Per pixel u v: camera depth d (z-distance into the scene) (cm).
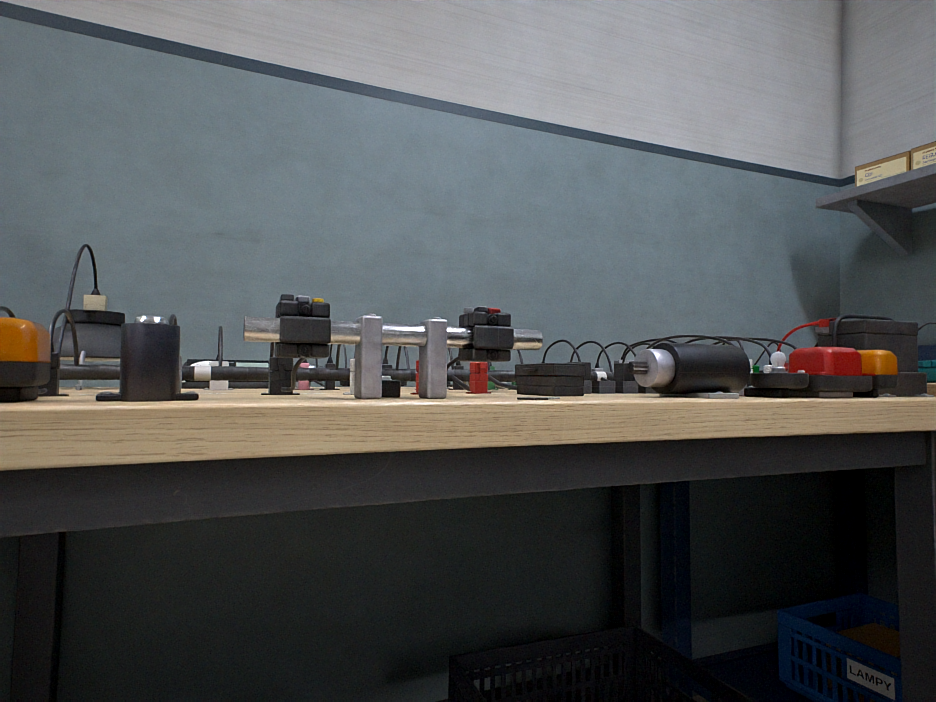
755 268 170.9
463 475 54.5
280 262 118.8
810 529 176.7
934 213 162.0
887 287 172.2
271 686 116.3
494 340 59.3
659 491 155.2
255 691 115.1
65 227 104.9
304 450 45.3
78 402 45.1
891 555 170.1
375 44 127.9
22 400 45.6
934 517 80.4
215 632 112.6
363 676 123.4
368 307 125.7
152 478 44.6
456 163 134.7
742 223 169.3
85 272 105.8
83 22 106.9
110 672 106.0
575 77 148.0
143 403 43.9
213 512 46.2
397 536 126.9
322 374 79.5
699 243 162.8
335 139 123.9
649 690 115.0
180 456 42.0
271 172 118.6
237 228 115.8
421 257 130.7
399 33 130.1
